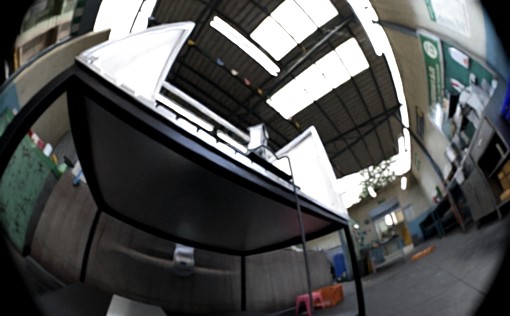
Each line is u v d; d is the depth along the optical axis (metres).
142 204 0.579
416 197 4.136
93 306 0.167
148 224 0.802
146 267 0.790
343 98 4.267
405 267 1.447
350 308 0.926
